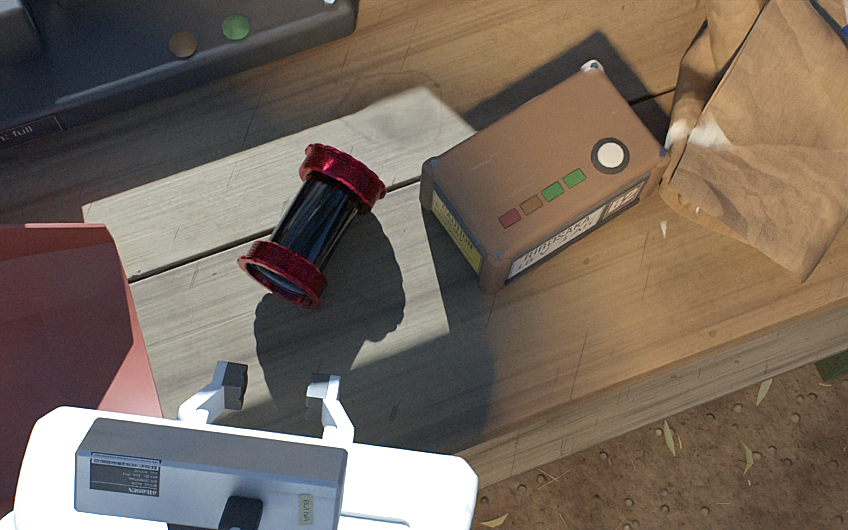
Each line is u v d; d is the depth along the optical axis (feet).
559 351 2.275
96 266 2.261
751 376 4.500
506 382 2.256
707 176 2.270
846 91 2.292
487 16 2.480
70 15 2.349
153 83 2.332
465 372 2.260
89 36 2.337
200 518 1.379
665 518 5.001
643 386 4.480
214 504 1.371
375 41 2.459
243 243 2.347
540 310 2.298
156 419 1.838
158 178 2.364
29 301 2.254
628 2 2.495
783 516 5.014
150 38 2.339
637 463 5.064
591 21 2.481
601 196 2.170
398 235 2.337
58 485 1.741
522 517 4.991
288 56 2.433
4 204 2.342
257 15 2.358
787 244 2.272
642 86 2.441
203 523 1.382
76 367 2.239
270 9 2.363
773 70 2.299
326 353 2.266
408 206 2.355
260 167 2.375
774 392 5.163
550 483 5.034
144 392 2.228
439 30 2.469
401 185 2.378
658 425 5.111
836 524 5.010
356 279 2.309
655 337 2.287
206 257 2.319
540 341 2.280
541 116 2.207
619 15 2.486
